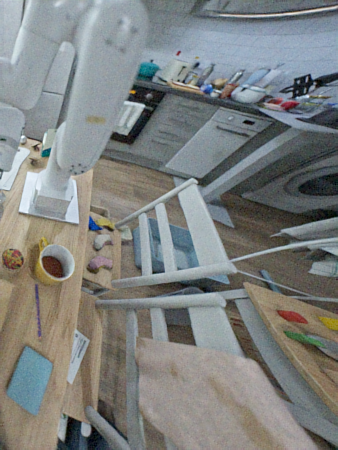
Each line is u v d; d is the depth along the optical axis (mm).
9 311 348
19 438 219
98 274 666
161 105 1390
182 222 1377
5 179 624
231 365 214
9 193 585
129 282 557
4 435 221
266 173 1352
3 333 320
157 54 1491
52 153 424
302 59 1139
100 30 156
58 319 340
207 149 1446
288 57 1153
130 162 1964
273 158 1045
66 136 264
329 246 709
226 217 1411
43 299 366
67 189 492
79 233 486
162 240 522
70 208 534
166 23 1308
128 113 1463
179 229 1103
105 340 827
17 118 363
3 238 467
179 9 1214
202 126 1354
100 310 576
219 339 244
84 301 597
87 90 199
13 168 669
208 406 216
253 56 1213
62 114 1845
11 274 402
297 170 1246
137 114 1439
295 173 1265
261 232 1314
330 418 460
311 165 1191
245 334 705
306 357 500
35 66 261
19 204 553
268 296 622
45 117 1886
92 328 538
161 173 1847
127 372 360
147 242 584
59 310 352
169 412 246
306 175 1226
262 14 968
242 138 1258
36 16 213
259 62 1221
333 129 801
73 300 366
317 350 514
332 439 453
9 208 540
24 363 281
